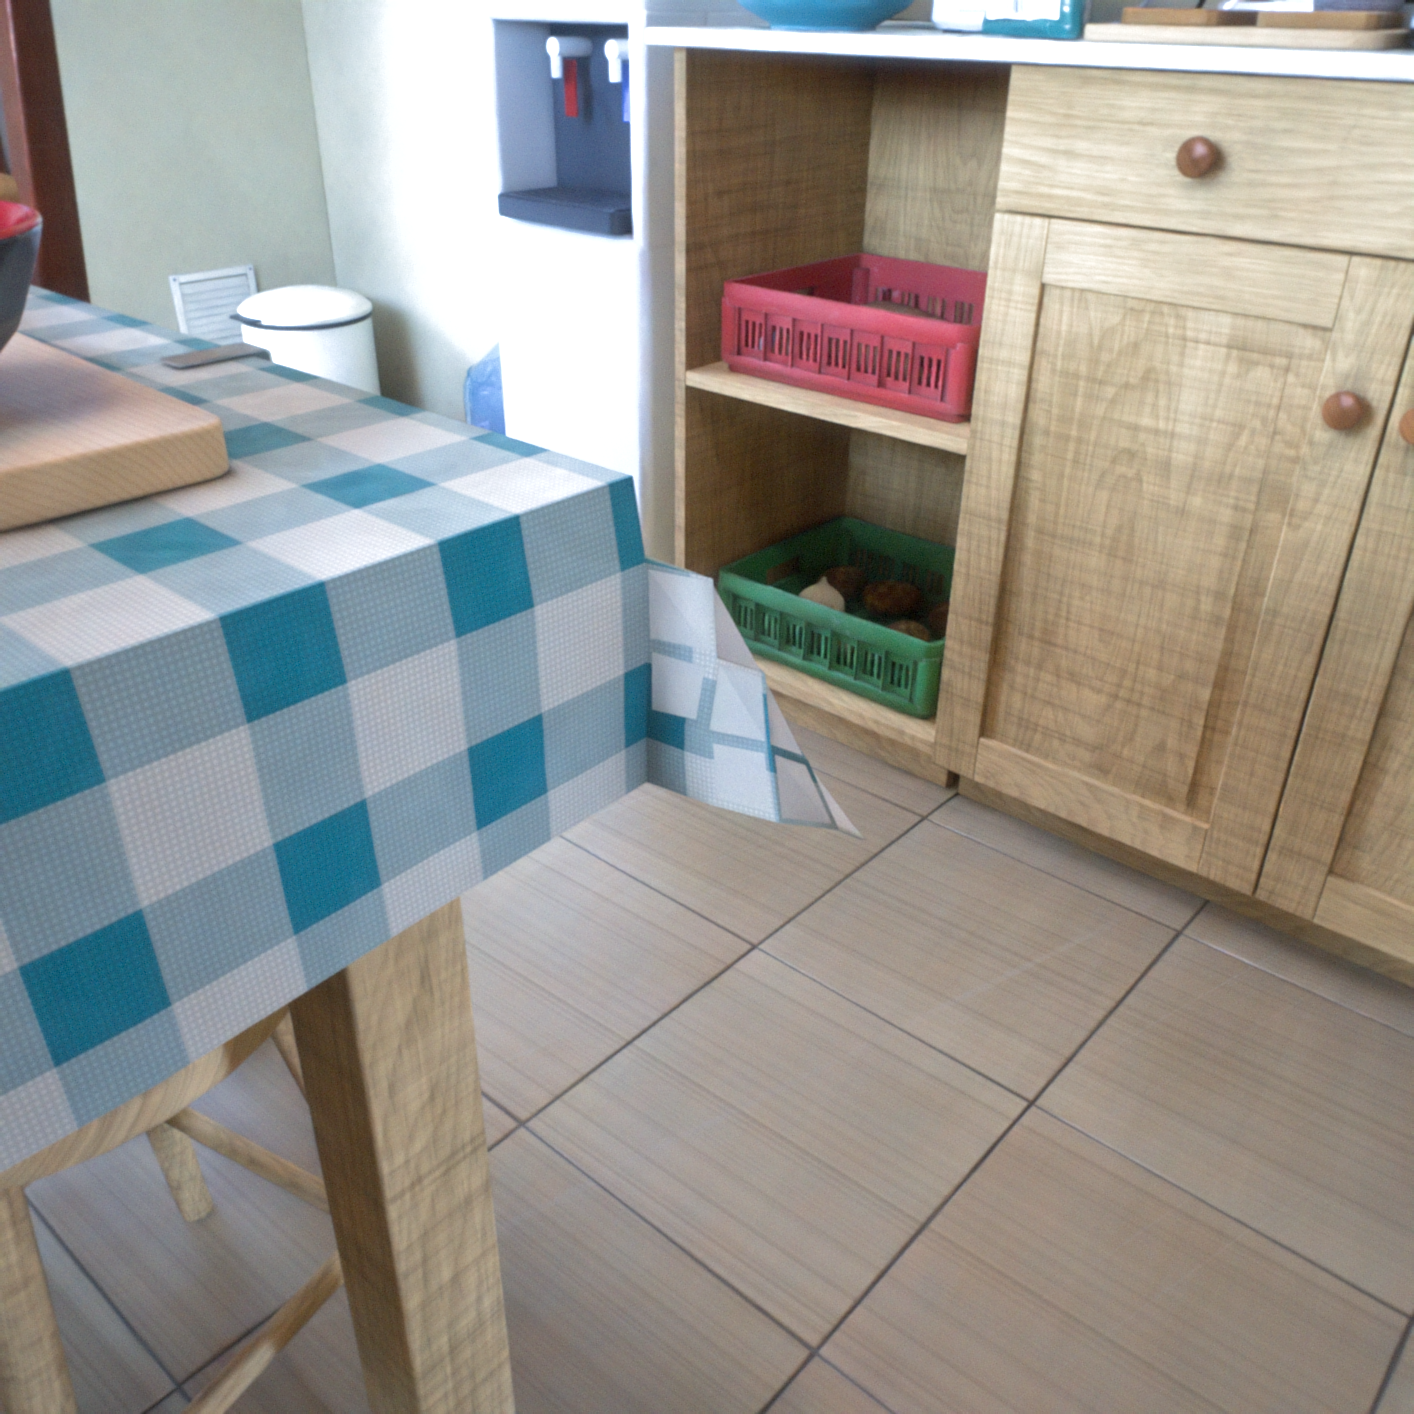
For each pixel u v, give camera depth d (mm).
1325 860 1266
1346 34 1030
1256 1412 922
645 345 1696
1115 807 1407
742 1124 1151
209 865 342
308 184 2592
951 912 1422
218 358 544
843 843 1535
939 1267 1024
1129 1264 1029
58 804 304
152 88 2304
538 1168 1104
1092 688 1374
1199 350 1167
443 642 380
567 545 409
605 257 1676
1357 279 1058
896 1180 1099
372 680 364
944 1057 1227
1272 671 1231
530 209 1716
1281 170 1066
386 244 2551
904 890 1456
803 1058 1223
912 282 1717
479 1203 585
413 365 2639
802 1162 1114
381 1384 633
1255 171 1079
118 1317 975
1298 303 1095
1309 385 1121
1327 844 1258
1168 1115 1168
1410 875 1217
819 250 1745
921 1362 952
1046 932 1394
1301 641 1201
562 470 428
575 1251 1032
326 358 2402
